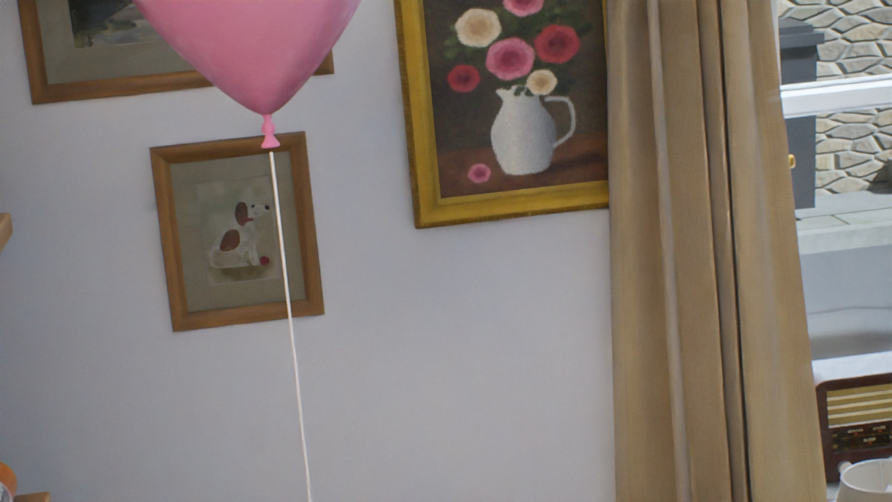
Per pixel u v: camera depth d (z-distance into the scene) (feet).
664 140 10.041
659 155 9.929
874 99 11.828
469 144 10.249
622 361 10.366
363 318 10.409
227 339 10.331
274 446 10.482
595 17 10.187
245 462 10.478
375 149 10.238
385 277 10.381
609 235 10.504
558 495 10.758
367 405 10.508
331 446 10.525
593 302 10.567
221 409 10.402
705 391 10.332
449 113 10.196
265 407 10.433
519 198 10.319
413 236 10.358
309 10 5.491
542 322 10.550
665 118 10.170
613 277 10.299
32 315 10.165
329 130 10.185
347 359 10.442
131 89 9.939
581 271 10.523
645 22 10.045
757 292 10.152
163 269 10.211
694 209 10.116
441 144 10.228
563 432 10.690
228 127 10.110
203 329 10.303
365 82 10.161
